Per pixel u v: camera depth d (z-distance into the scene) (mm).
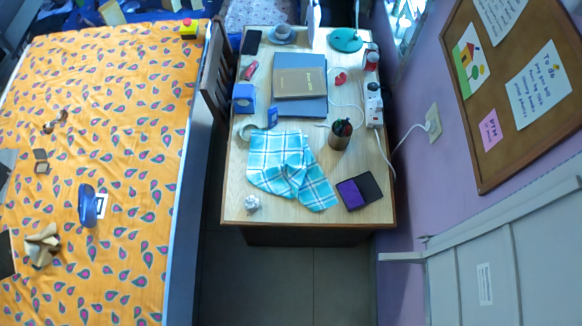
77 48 1309
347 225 1113
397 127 1376
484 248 621
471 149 751
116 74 1240
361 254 1741
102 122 1147
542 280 431
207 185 1882
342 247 1753
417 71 1139
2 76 2239
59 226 982
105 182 1052
